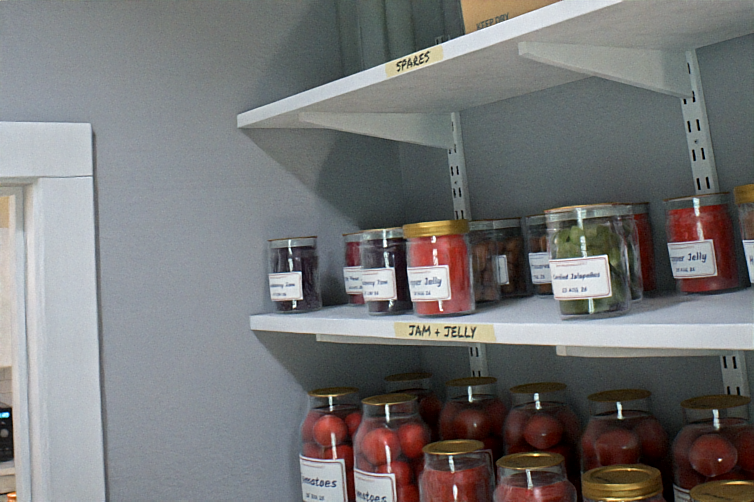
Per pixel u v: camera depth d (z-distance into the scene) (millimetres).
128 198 1204
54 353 1085
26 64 1180
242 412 1205
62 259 1122
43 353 1082
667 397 1000
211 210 1262
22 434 1097
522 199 1224
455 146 1330
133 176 1216
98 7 1254
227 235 1264
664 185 1034
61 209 1138
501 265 1129
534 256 1076
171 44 1298
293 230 1321
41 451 1058
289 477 1213
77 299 1118
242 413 1204
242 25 1368
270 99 1359
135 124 1237
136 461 1114
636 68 956
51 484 1040
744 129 952
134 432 1123
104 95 1225
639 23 844
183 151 1264
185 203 1244
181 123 1273
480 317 919
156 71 1275
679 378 990
